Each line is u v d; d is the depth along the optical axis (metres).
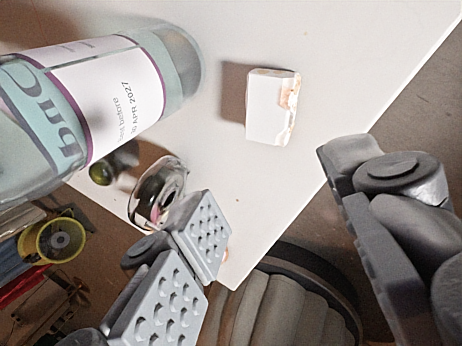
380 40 0.157
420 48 0.151
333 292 1.177
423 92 0.774
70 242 2.119
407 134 0.851
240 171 0.257
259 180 0.253
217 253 0.071
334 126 0.195
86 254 2.680
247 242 0.311
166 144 0.280
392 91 0.168
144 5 0.207
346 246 1.204
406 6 0.144
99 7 0.225
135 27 0.221
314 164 0.219
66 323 5.255
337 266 1.295
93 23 0.236
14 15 0.272
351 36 0.162
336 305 1.200
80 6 0.232
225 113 0.229
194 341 0.052
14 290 2.456
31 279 2.569
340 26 0.161
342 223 1.145
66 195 2.143
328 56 0.173
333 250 1.250
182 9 0.196
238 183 0.266
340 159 0.055
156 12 0.206
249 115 0.197
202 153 0.265
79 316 4.396
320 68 0.178
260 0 0.172
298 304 1.131
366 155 0.053
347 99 0.182
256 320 1.107
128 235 2.060
